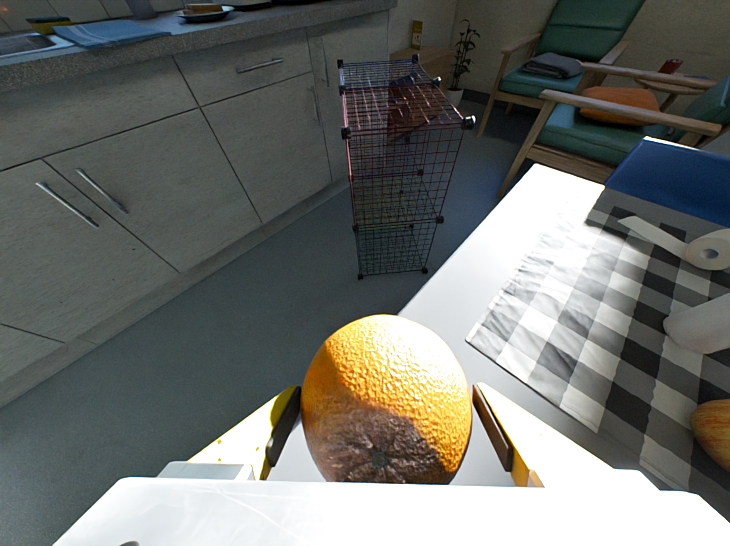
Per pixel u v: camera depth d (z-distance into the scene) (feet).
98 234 2.706
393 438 0.238
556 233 1.338
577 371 0.905
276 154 3.753
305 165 4.269
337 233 4.798
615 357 0.931
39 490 2.577
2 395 3.025
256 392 3.087
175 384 3.179
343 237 4.724
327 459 0.252
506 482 0.727
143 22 2.783
